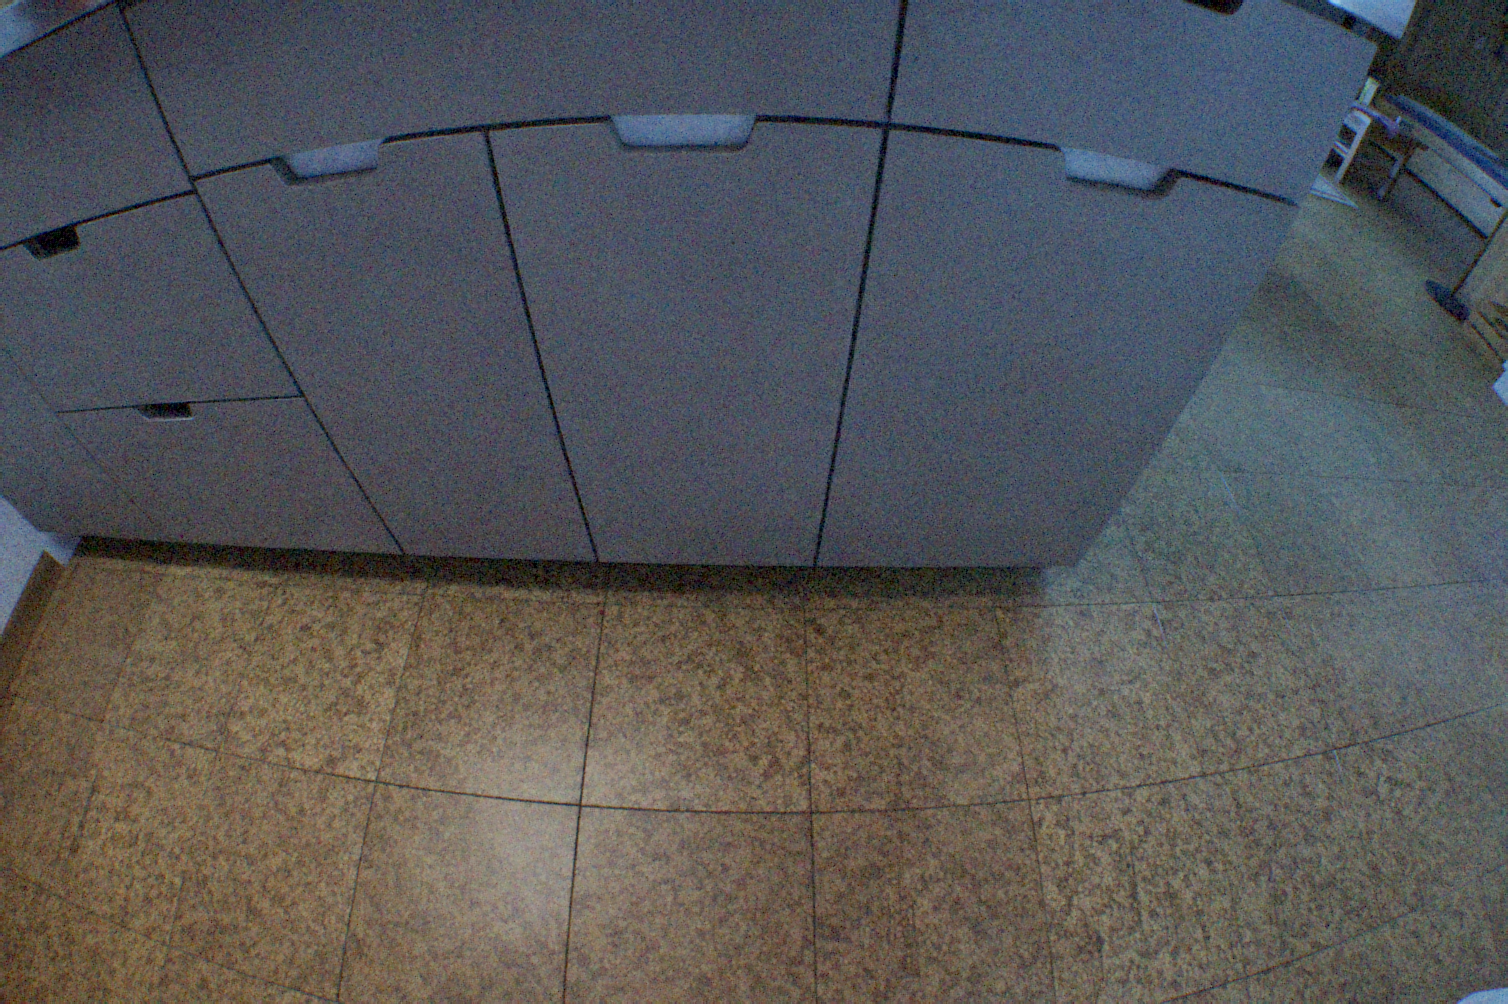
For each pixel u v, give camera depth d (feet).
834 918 2.312
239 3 1.010
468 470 2.390
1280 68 1.151
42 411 1.977
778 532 2.721
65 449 2.188
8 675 2.445
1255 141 1.319
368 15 1.108
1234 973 2.059
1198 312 1.783
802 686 2.931
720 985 2.137
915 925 2.292
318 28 1.107
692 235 1.645
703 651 3.020
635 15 1.188
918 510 2.606
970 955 2.211
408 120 1.329
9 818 2.003
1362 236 7.064
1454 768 2.520
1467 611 3.190
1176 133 1.342
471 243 1.627
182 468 2.336
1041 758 2.727
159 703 2.582
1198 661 3.021
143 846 2.129
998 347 1.939
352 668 2.839
